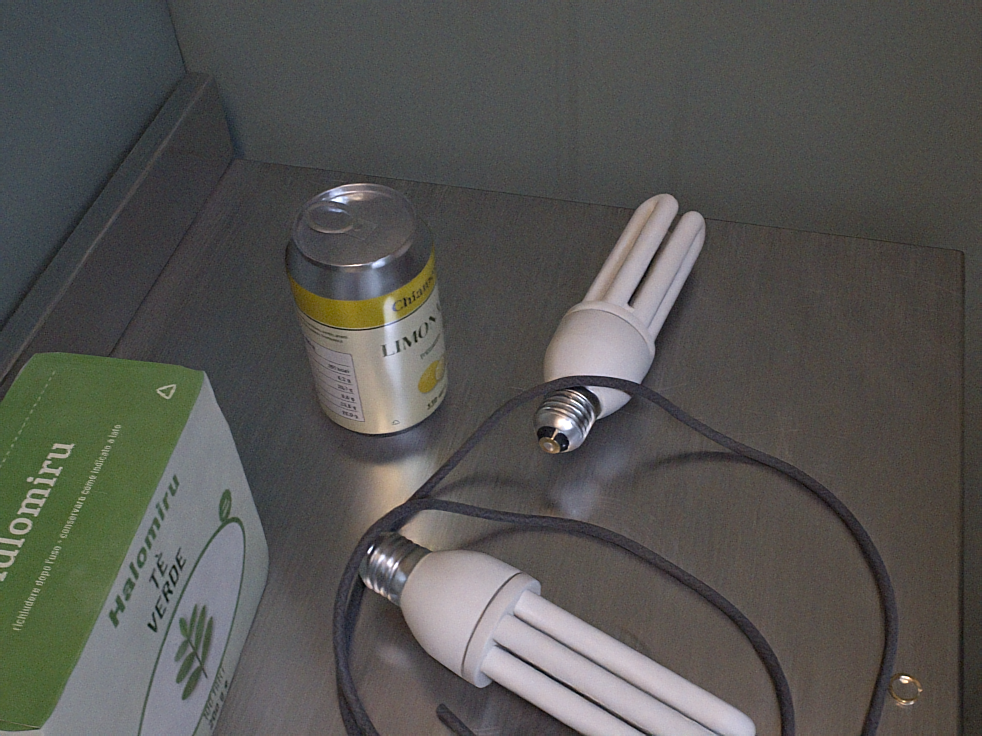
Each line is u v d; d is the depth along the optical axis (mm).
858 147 661
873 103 639
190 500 444
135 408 439
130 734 413
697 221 635
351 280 510
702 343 623
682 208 723
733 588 525
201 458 450
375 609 528
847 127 654
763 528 545
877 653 501
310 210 532
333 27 691
